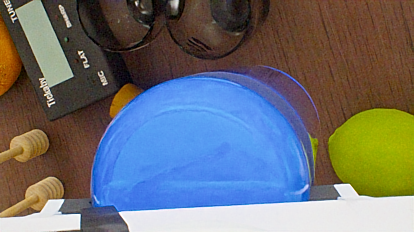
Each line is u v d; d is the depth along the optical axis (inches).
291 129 8.91
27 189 24.59
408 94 20.38
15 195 26.08
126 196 8.64
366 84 20.74
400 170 18.46
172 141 8.51
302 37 21.12
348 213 7.15
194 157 8.48
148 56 23.02
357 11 20.40
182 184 8.51
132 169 8.60
